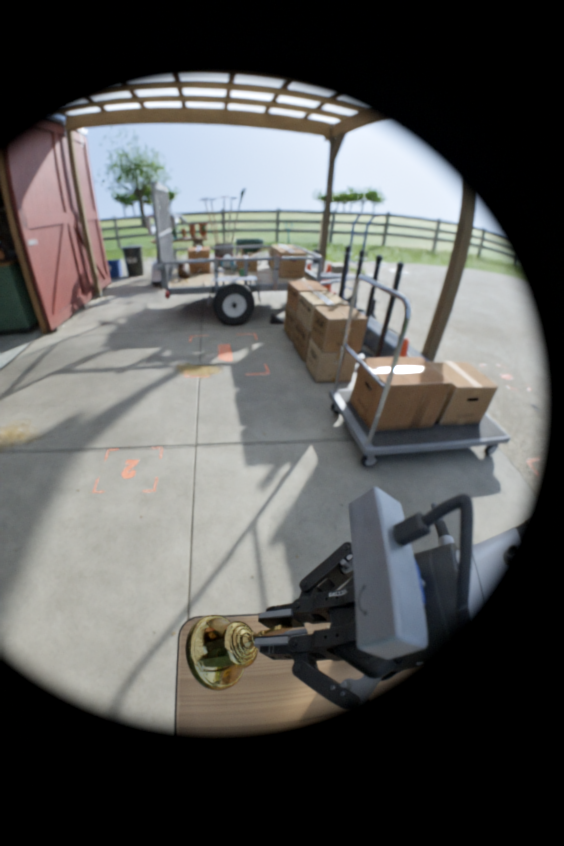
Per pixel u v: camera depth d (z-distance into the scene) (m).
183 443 1.840
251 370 2.602
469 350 2.866
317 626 0.406
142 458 1.743
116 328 3.627
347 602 0.192
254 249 6.322
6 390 2.472
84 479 1.617
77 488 1.564
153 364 2.764
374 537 0.152
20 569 1.177
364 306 4.101
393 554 0.139
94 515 1.421
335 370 2.323
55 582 1.138
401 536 0.146
